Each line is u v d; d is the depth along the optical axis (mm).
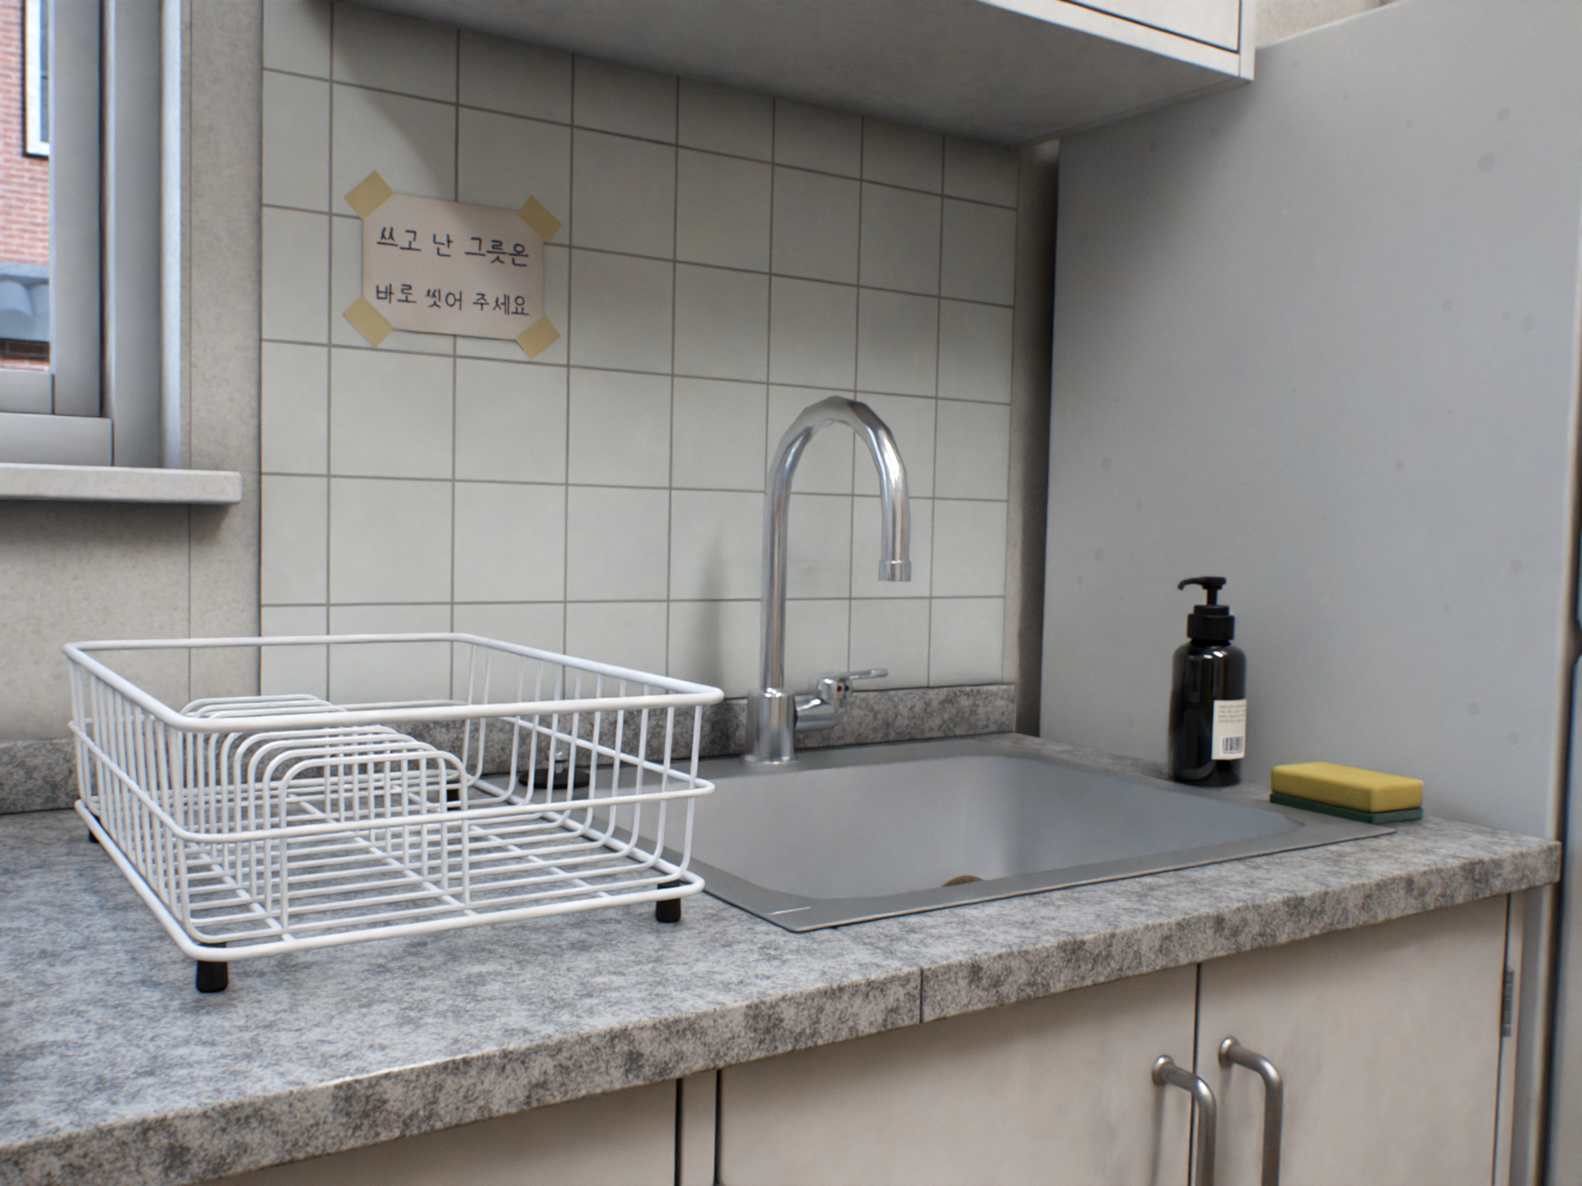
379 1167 578
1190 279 1318
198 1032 584
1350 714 1183
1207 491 1304
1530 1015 1059
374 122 1113
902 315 1407
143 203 1104
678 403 1276
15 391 1103
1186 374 1323
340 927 736
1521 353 1059
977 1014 752
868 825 1252
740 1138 674
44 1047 564
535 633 1213
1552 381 1040
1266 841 982
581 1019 610
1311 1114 917
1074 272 1441
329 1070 548
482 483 1179
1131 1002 817
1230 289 1280
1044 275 1515
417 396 1145
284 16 1071
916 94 1292
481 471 1178
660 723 1260
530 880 751
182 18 1038
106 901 774
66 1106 509
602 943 720
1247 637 1269
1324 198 1198
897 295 1402
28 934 711
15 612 1002
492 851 911
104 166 1125
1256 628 1261
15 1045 565
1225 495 1288
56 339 1116
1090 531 1427
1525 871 992
